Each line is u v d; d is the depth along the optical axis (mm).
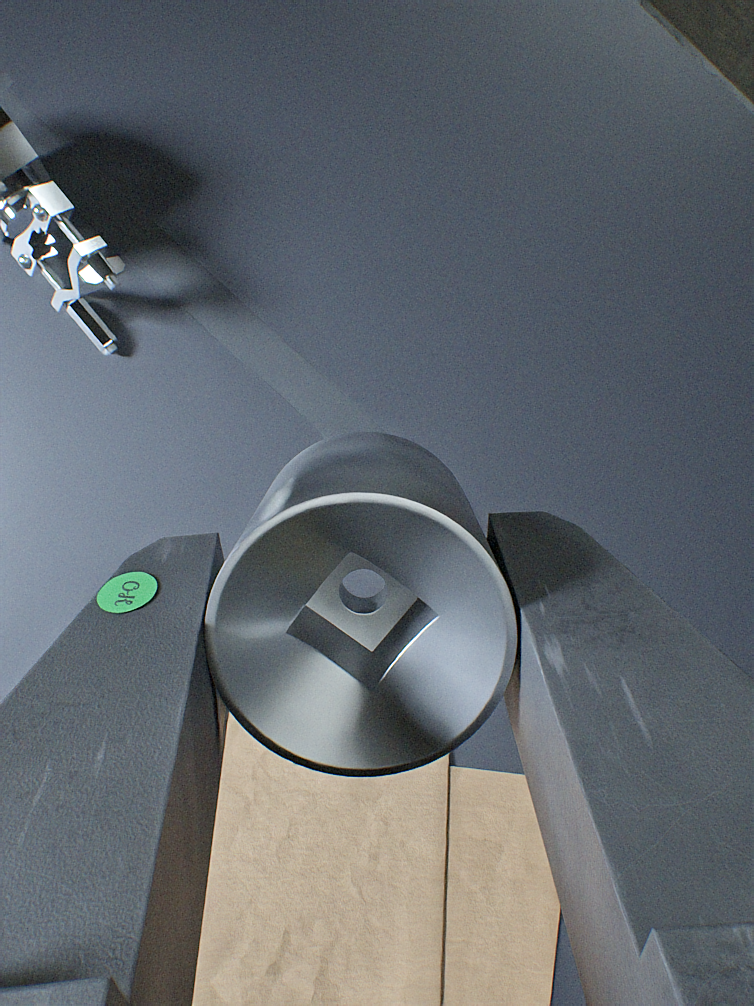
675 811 78
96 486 393
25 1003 59
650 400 442
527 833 404
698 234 457
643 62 465
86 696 94
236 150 423
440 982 388
